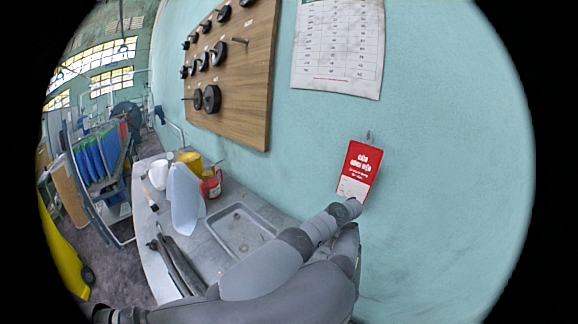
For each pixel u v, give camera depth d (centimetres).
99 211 89.6
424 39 11.8
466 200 14.4
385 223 28.5
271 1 24.1
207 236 37.2
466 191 14.3
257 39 31.8
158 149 285.9
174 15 81.9
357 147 26.2
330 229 7.9
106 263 47.9
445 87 13.2
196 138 87.3
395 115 21.6
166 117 162.0
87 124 154.6
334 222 8.2
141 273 63.9
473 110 10.2
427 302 20.5
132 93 507.9
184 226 37.4
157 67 184.5
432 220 20.6
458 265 14.6
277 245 6.4
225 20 36.2
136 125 276.3
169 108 134.7
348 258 6.3
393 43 16.3
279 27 28.5
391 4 11.7
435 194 19.6
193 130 87.7
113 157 80.0
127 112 239.3
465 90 10.2
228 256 32.9
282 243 6.5
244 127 46.7
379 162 24.2
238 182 63.8
